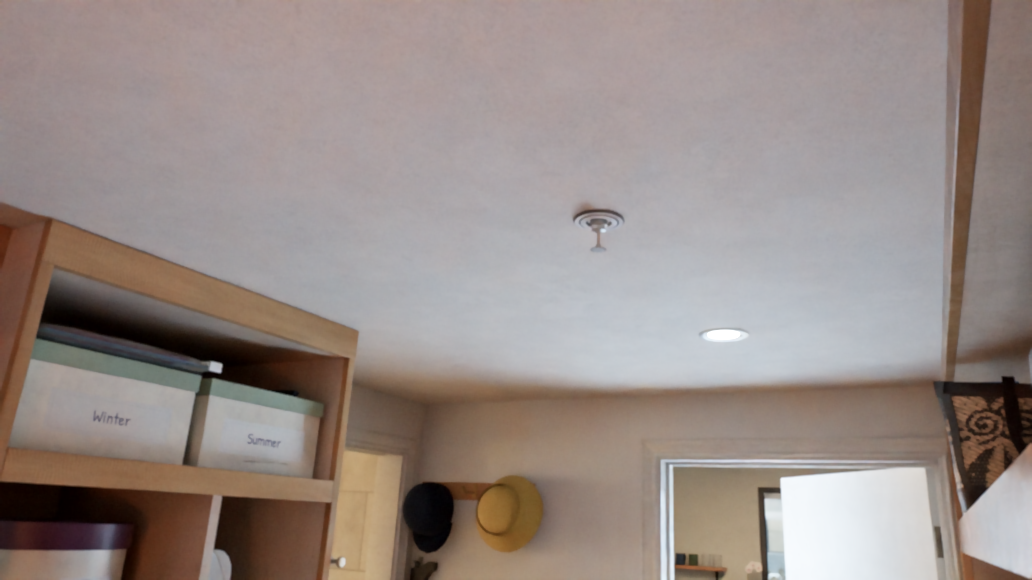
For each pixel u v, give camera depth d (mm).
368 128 886
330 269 1406
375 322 1777
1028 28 558
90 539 1294
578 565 2517
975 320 1291
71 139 949
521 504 2560
